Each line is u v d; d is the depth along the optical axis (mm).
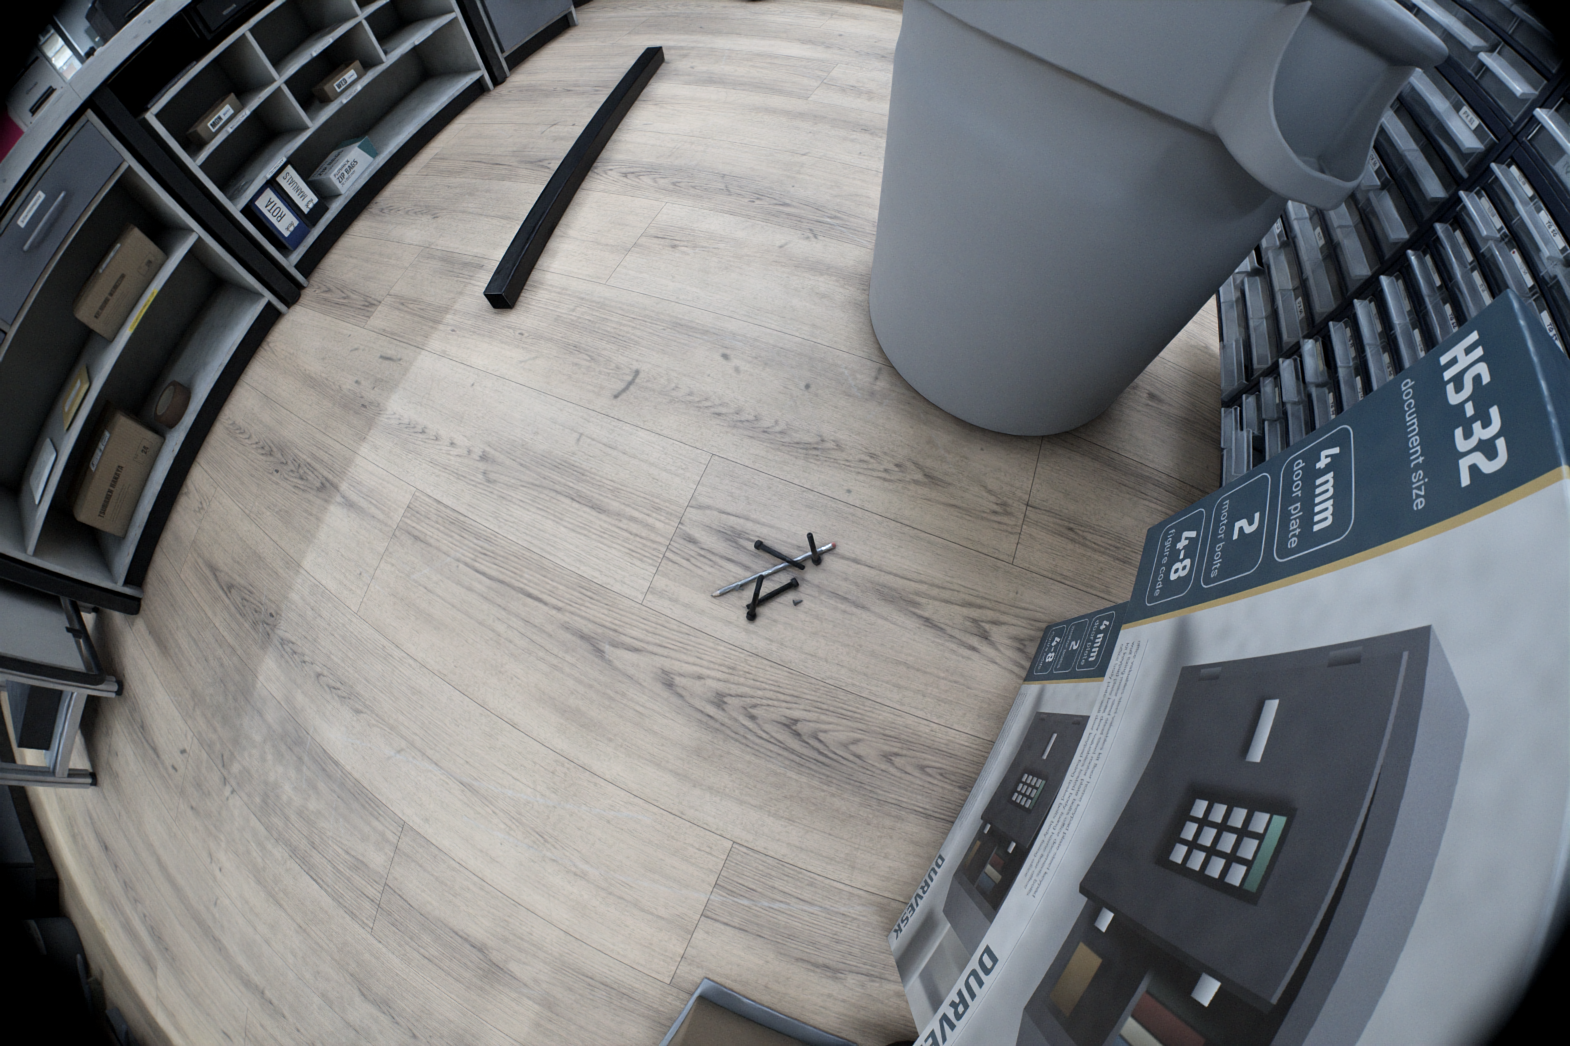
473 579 730
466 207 1039
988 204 444
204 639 687
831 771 634
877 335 827
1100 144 328
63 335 521
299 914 518
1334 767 136
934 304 621
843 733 651
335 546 753
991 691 662
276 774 607
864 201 975
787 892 578
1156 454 773
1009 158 388
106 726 592
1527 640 69
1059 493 754
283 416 859
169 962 405
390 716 655
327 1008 454
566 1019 501
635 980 530
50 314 466
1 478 402
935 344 678
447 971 515
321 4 694
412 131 1091
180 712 629
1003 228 455
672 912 569
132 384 771
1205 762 219
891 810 613
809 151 1040
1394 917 73
